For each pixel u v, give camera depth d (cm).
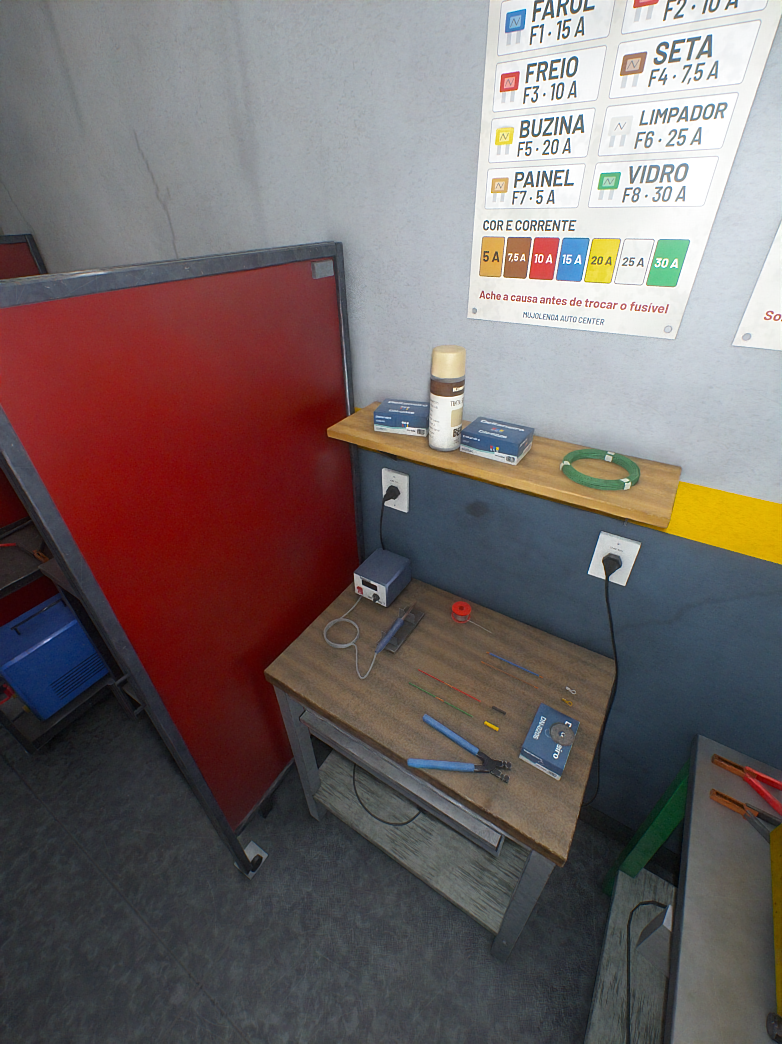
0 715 159.8
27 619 176.2
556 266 79.2
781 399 72.0
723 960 69.5
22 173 147.4
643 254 72.0
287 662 116.3
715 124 61.0
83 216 141.7
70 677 186.2
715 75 58.9
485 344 93.3
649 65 61.5
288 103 90.3
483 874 131.8
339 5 77.4
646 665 111.8
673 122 63.0
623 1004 110.1
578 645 120.4
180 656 94.5
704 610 96.5
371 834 140.8
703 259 68.6
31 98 128.2
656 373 79.4
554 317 83.5
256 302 84.4
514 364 92.1
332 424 114.8
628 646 111.9
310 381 103.2
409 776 101.8
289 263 87.2
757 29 55.3
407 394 109.8
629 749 129.6
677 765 122.8
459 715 103.4
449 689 108.9
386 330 104.1
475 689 108.7
